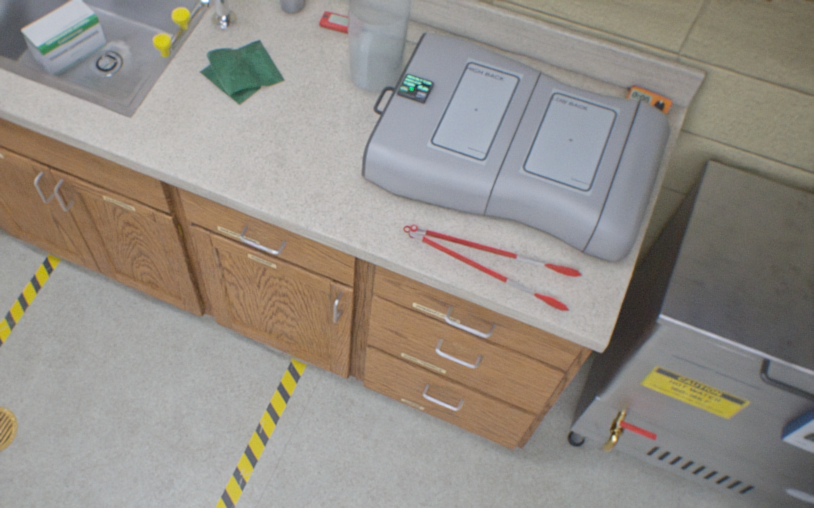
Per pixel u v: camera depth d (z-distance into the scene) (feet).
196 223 6.425
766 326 5.275
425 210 5.562
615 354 6.503
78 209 7.234
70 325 8.577
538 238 5.443
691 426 6.369
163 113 5.993
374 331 6.645
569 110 5.422
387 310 6.228
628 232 5.056
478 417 7.183
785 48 5.254
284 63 6.184
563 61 6.033
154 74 6.156
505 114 5.419
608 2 5.539
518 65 5.614
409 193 5.466
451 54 5.667
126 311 8.636
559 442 7.891
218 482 7.791
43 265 8.911
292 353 7.880
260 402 8.144
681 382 5.899
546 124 5.374
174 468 7.862
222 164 5.774
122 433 8.032
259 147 5.834
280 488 7.751
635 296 6.687
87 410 8.148
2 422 8.105
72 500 7.745
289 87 6.077
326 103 6.001
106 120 5.976
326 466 7.837
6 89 6.131
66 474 7.859
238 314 7.726
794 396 5.432
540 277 5.310
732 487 6.954
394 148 5.317
